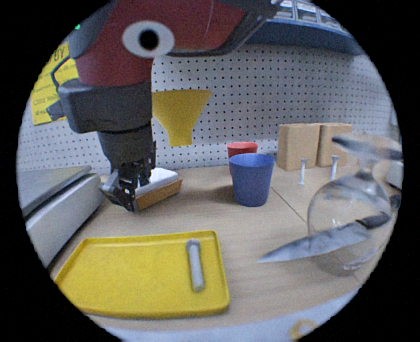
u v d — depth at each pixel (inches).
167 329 5.22
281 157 19.93
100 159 21.07
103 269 7.54
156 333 4.10
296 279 6.81
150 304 5.98
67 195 9.54
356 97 21.25
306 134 18.06
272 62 19.17
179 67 18.58
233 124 21.16
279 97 20.56
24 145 19.28
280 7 13.83
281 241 9.13
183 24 5.86
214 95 19.89
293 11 12.65
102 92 6.31
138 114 7.64
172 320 5.55
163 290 6.58
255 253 8.50
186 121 13.14
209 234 9.51
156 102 11.64
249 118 21.09
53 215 8.15
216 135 21.41
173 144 14.15
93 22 4.45
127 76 6.30
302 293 6.15
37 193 7.93
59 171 11.67
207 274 7.29
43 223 7.32
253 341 3.79
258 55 18.81
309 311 4.35
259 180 11.68
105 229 10.88
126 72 6.17
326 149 18.94
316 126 17.92
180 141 13.97
